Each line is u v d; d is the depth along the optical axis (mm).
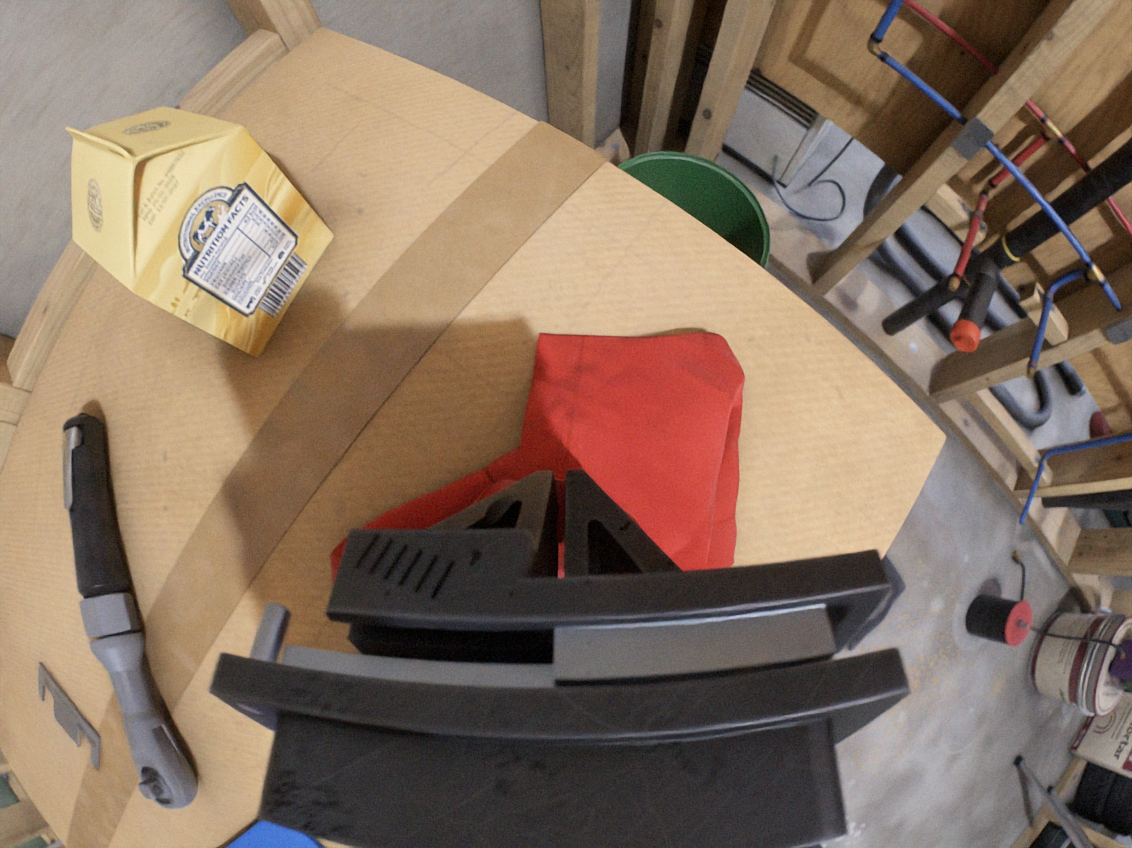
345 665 71
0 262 223
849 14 549
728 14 604
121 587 213
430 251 252
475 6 519
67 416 247
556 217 254
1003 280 1094
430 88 272
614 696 59
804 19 622
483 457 236
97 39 185
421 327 246
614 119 1119
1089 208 400
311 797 51
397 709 58
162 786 176
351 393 241
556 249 251
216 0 257
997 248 630
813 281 1094
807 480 230
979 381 856
